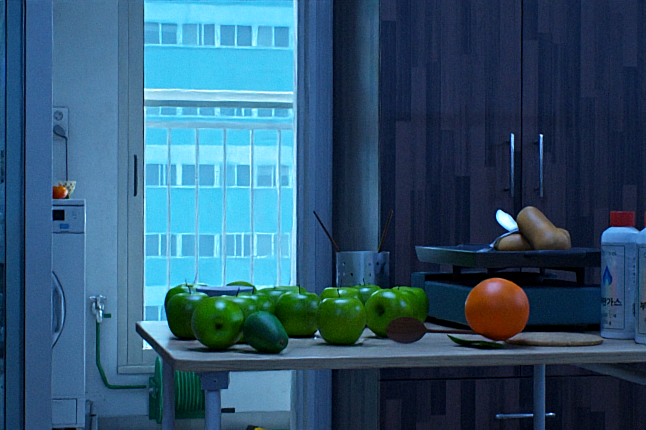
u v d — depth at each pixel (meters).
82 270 5.183
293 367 2.042
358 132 4.052
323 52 4.372
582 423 3.943
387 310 2.328
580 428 3.941
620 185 3.963
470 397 3.872
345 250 4.206
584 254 2.404
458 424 3.865
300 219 4.444
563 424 3.931
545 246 2.427
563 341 2.214
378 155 3.833
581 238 3.939
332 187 4.377
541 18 3.910
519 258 2.411
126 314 5.819
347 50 4.187
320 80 4.370
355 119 4.088
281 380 5.958
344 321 2.204
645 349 2.177
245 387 5.925
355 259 2.649
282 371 5.959
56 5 5.749
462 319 2.471
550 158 3.918
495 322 2.168
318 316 2.225
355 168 4.086
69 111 5.763
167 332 2.439
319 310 2.227
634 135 3.971
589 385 3.946
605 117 3.952
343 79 4.236
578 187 3.936
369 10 3.931
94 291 5.789
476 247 2.734
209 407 2.057
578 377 3.939
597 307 2.483
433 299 2.622
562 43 3.923
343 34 4.238
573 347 2.204
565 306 2.468
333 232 4.362
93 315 5.788
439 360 2.089
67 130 5.762
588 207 3.943
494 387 3.887
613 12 3.955
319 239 4.373
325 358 2.052
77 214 5.170
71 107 5.764
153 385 5.658
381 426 3.818
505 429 3.894
